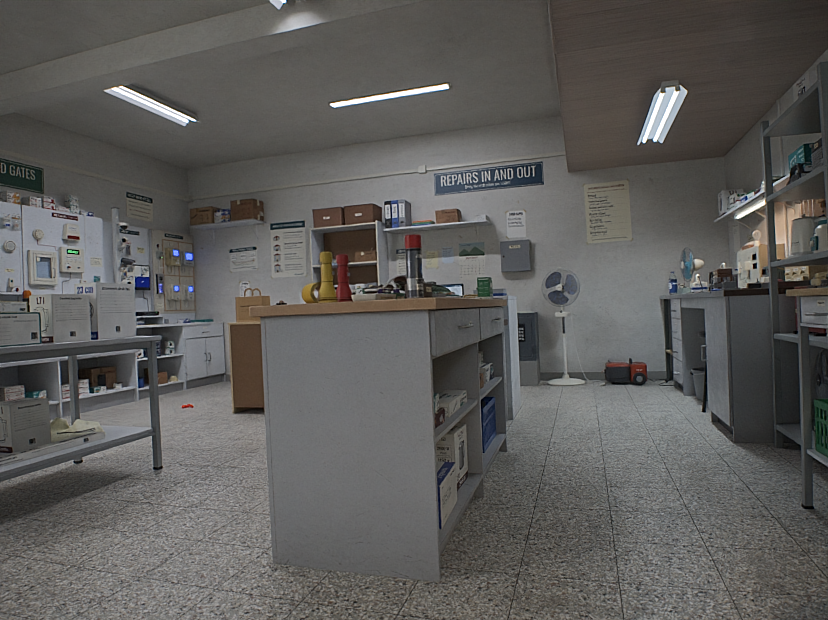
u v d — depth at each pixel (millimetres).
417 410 1673
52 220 5228
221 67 4394
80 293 2816
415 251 1682
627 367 5387
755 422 3033
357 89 4988
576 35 2855
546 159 5968
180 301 7035
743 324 3047
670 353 5271
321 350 1766
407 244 1688
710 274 5255
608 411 4145
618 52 3067
